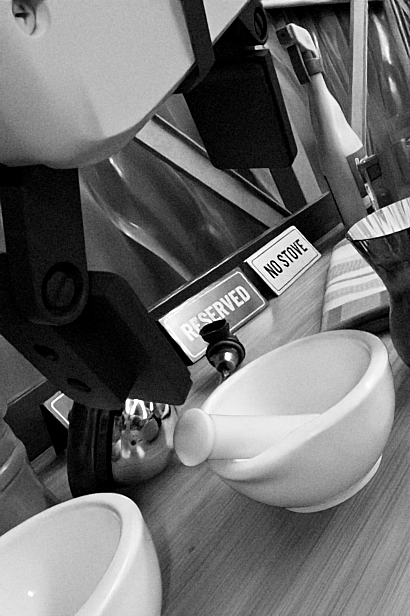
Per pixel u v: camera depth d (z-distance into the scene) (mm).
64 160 73
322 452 205
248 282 553
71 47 69
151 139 633
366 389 215
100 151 78
